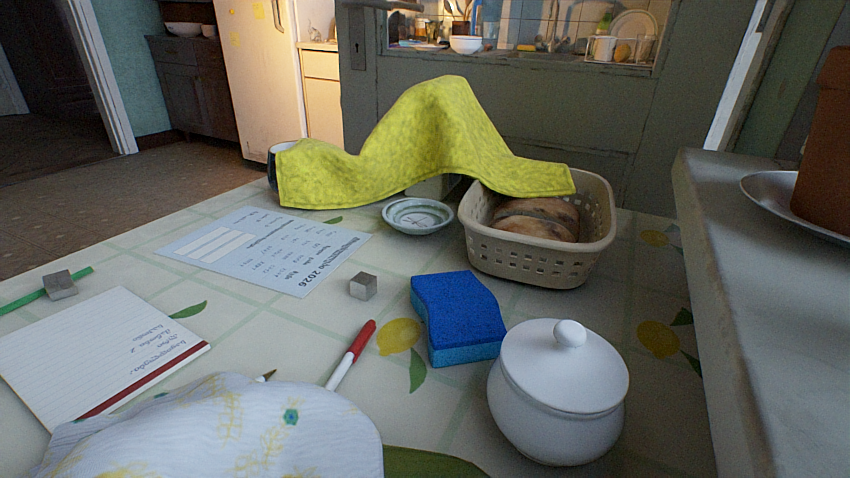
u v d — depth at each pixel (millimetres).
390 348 350
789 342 199
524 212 517
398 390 311
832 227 292
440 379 322
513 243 401
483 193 552
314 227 537
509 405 245
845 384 177
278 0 2108
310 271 446
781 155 476
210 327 365
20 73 3789
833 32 415
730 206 348
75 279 417
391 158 573
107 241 488
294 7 2154
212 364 327
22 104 3941
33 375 304
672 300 426
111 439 172
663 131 753
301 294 410
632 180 812
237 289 415
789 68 504
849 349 196
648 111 750
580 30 2083
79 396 289
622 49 1641
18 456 256
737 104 652
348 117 1018
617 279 457
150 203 2304
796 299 231
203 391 284
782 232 307
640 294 433
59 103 3779
